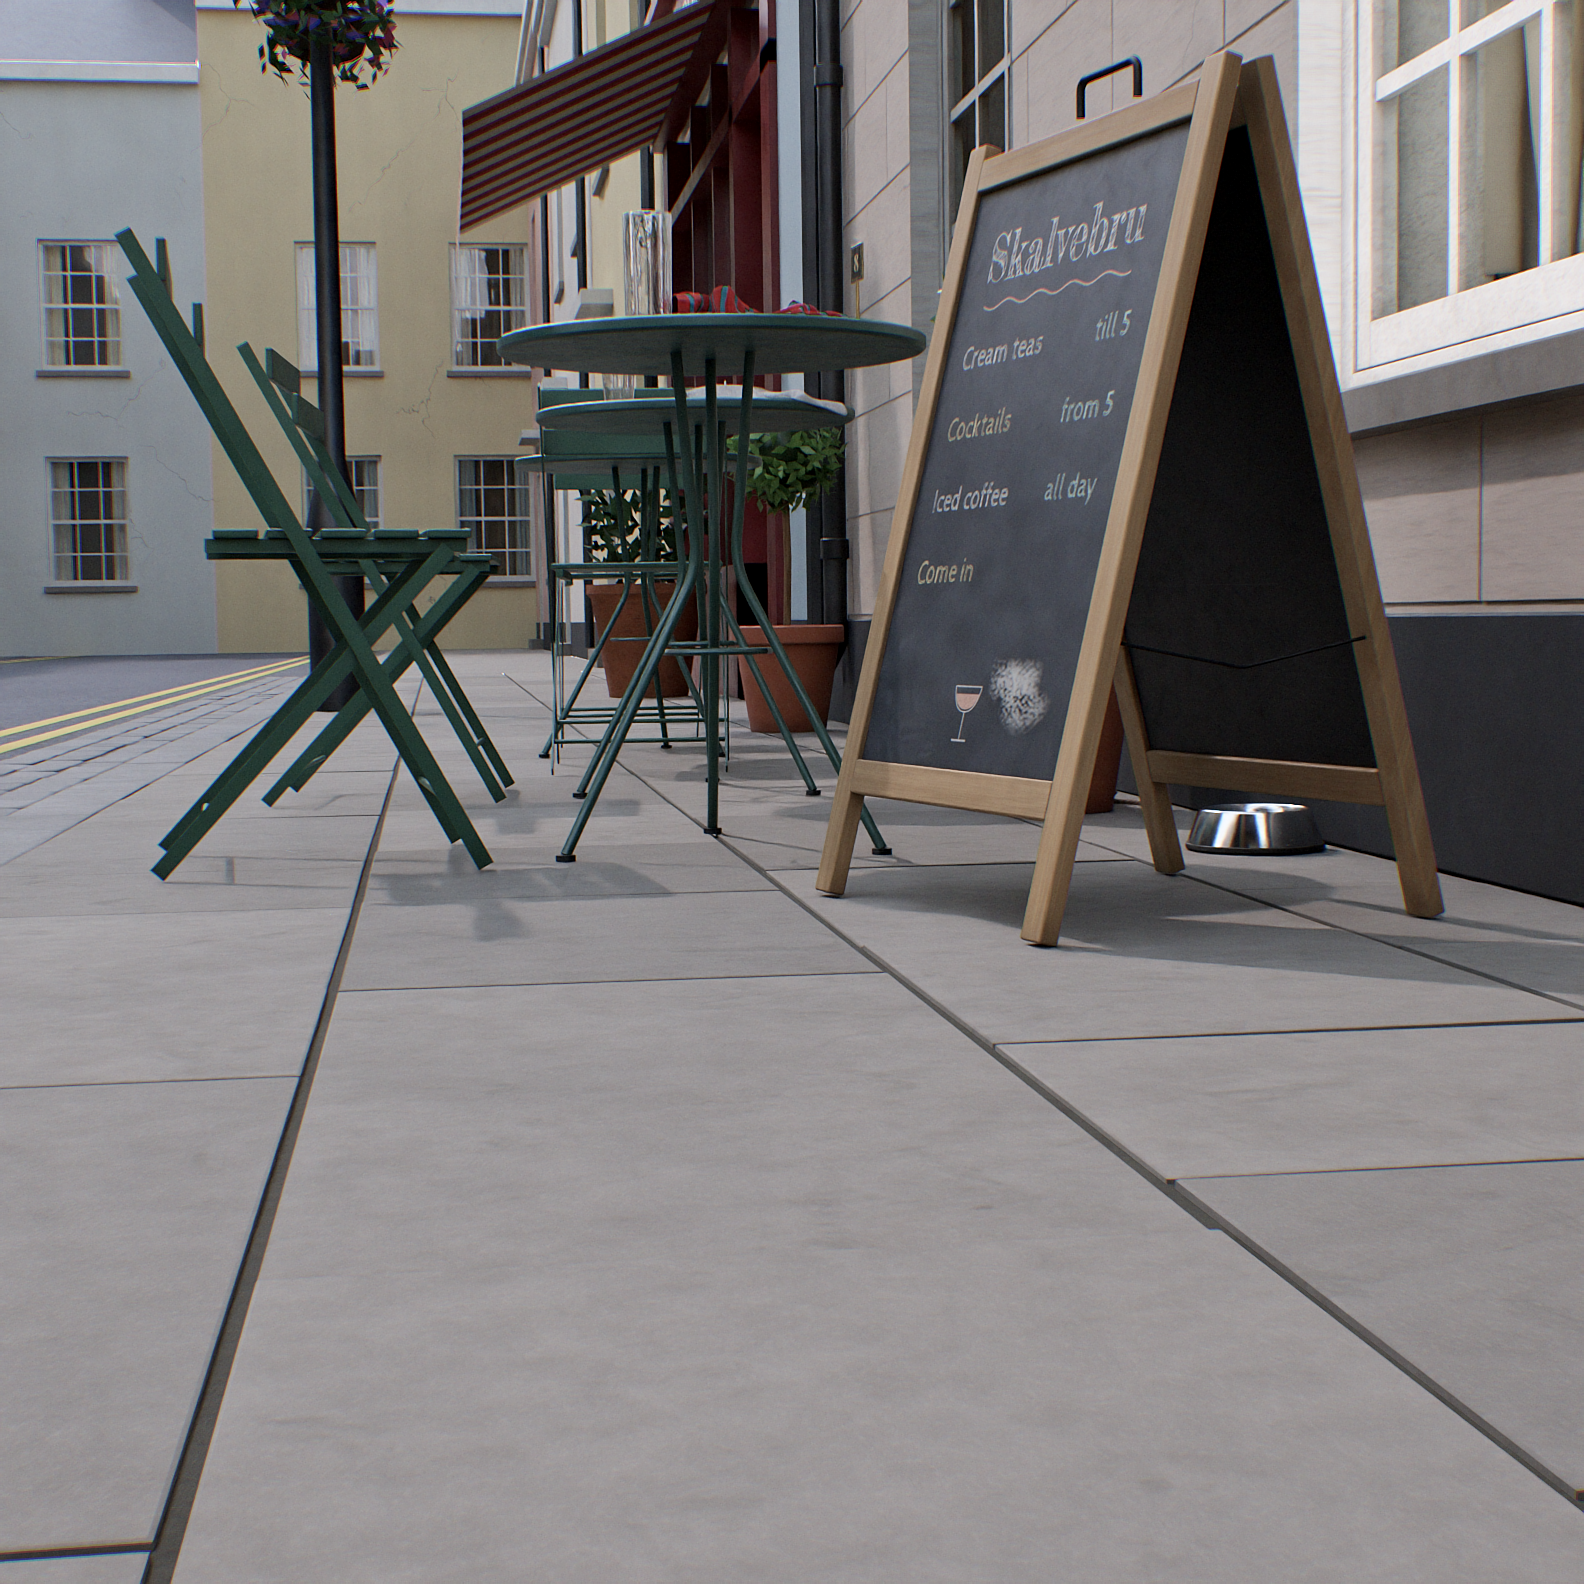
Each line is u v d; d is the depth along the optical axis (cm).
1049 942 232.6
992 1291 114.9
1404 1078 166.2
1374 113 335.2
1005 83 548.7
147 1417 98.7
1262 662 242.0
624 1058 178.4
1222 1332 107.8
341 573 458.8
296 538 305.5
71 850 351.0
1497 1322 109.0
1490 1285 114.9
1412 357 321.5
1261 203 242.9
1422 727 300.4
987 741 251.5
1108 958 225.4
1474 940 235.4
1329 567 250.2
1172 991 205.4
